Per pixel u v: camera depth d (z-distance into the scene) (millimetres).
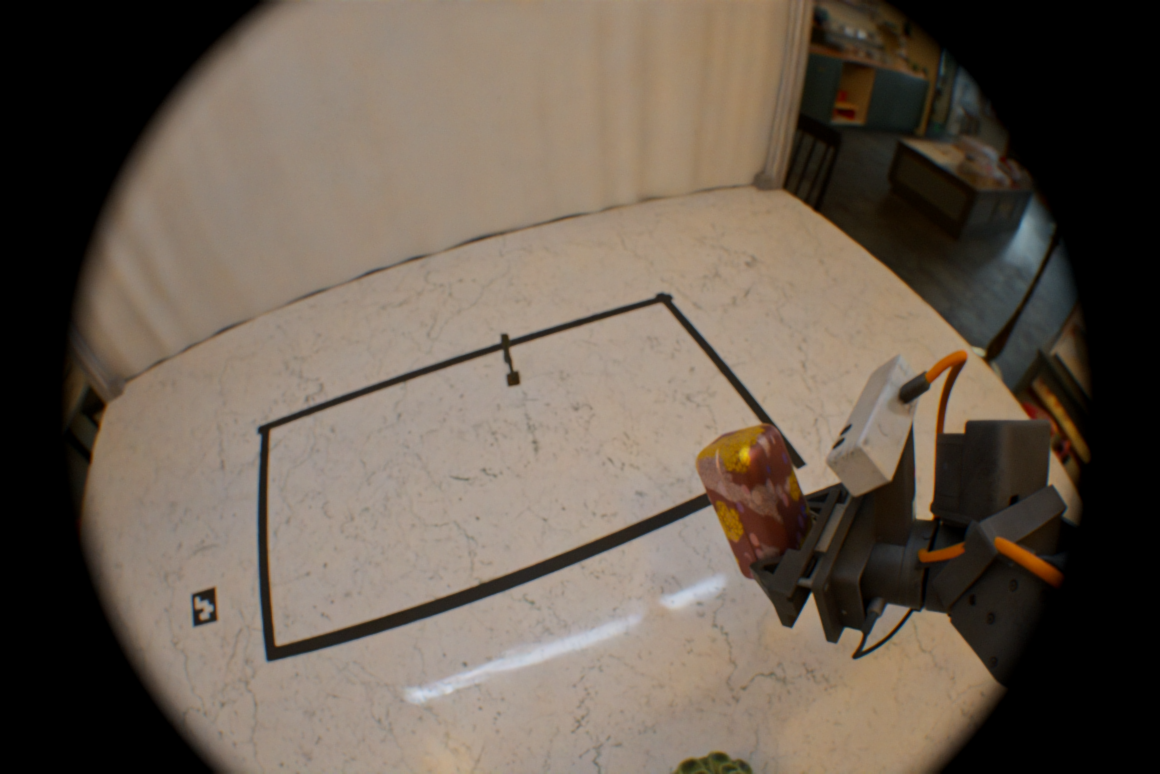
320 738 401
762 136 1034
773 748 389
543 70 752
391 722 423
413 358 767
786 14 761
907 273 2230
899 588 217
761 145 1056
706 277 874
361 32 563
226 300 819
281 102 591
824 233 987
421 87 692
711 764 367
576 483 610
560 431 663
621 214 1035
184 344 832
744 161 1076
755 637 472
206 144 567
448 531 572
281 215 755
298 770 369
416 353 774
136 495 600
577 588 523
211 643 458
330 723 415
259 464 641
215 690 416
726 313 807
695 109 913
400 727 420
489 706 439
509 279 890
